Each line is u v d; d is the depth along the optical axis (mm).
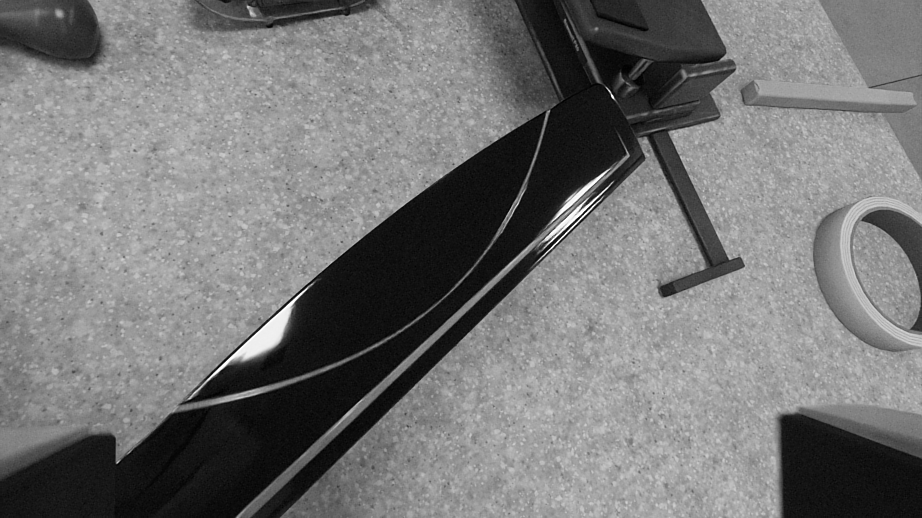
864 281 340
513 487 241
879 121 393
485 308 222
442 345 211
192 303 225
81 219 223
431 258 209
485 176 223
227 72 260
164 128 244
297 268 242
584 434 257
